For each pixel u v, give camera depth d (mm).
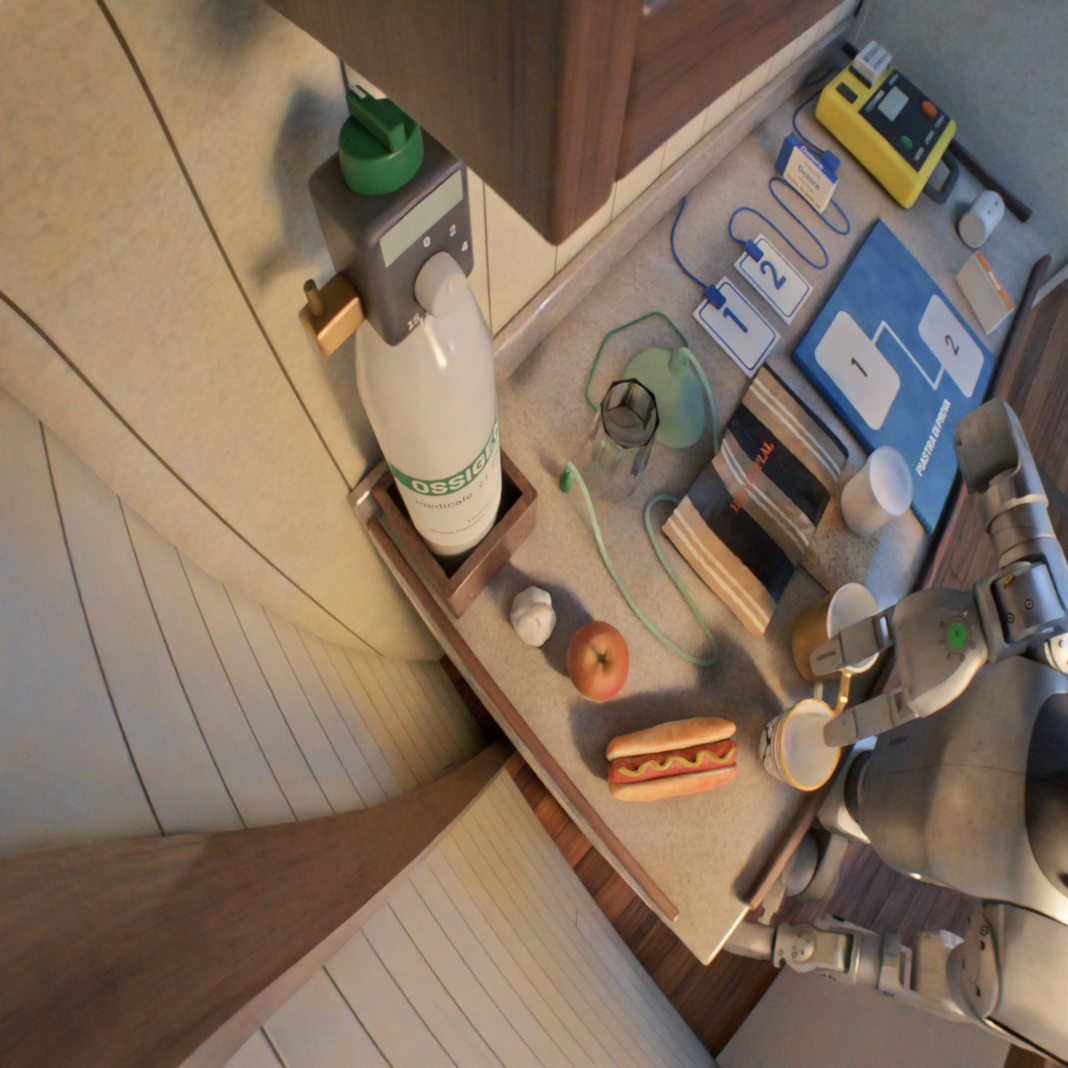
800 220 835
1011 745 413
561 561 678
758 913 1336
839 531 688
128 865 112
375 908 367
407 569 651
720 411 734
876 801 603
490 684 617
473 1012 435
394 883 390
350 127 241
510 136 102
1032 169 859
